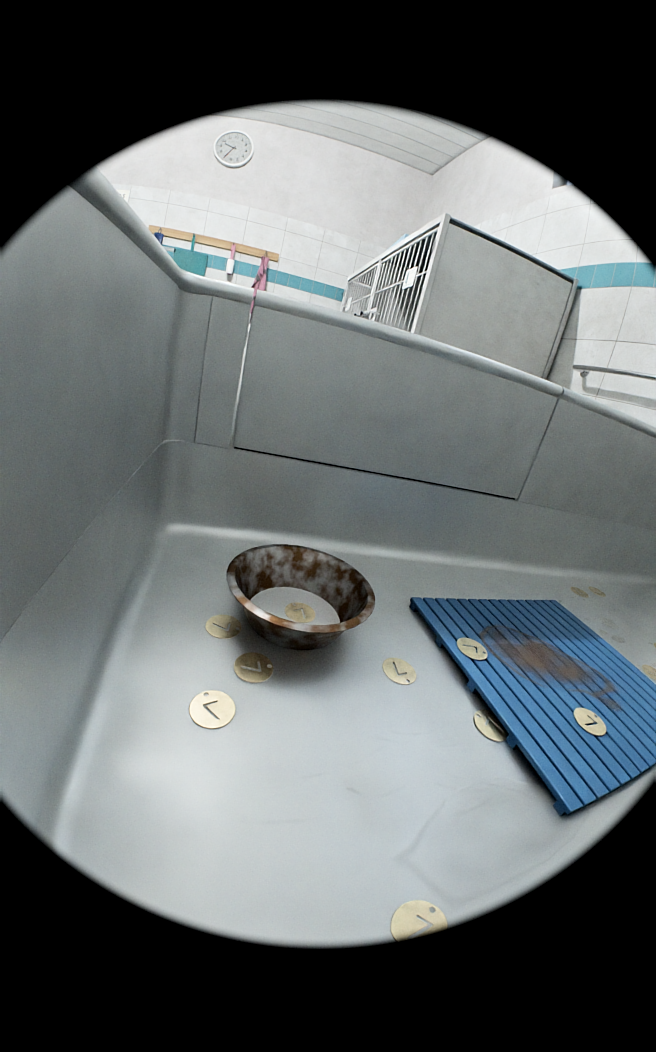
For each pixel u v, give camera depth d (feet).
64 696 0.724
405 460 1.903
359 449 1.830
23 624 0.531
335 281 9.254
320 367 1.631
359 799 0.819
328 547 1.999
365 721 1.039
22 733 0.527
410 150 7.496
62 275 0.481
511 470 2.053
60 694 0.701
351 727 1.009
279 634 1.190
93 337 0.653
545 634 1.614
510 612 1.746
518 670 1.331
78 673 0.809
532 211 4.906
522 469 2.065
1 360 0.385
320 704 1.060
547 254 4.647
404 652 1.364
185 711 0.932
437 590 1.867
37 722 0.589
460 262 3.784
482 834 0.780
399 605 1.656
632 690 1.334
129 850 0.602
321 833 0.729
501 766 0.975
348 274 9.232
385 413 1.777
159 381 1.311
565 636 1.642
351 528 2.016
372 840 0.734
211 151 7.403
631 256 3.296
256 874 0.626
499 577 2.190
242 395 1.620
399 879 0.663
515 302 4.072
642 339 3.300
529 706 1.161
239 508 1.844
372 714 1.068
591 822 0.817
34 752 0.570
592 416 2.004
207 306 1.442
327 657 1.248
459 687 1.251
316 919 0.565
